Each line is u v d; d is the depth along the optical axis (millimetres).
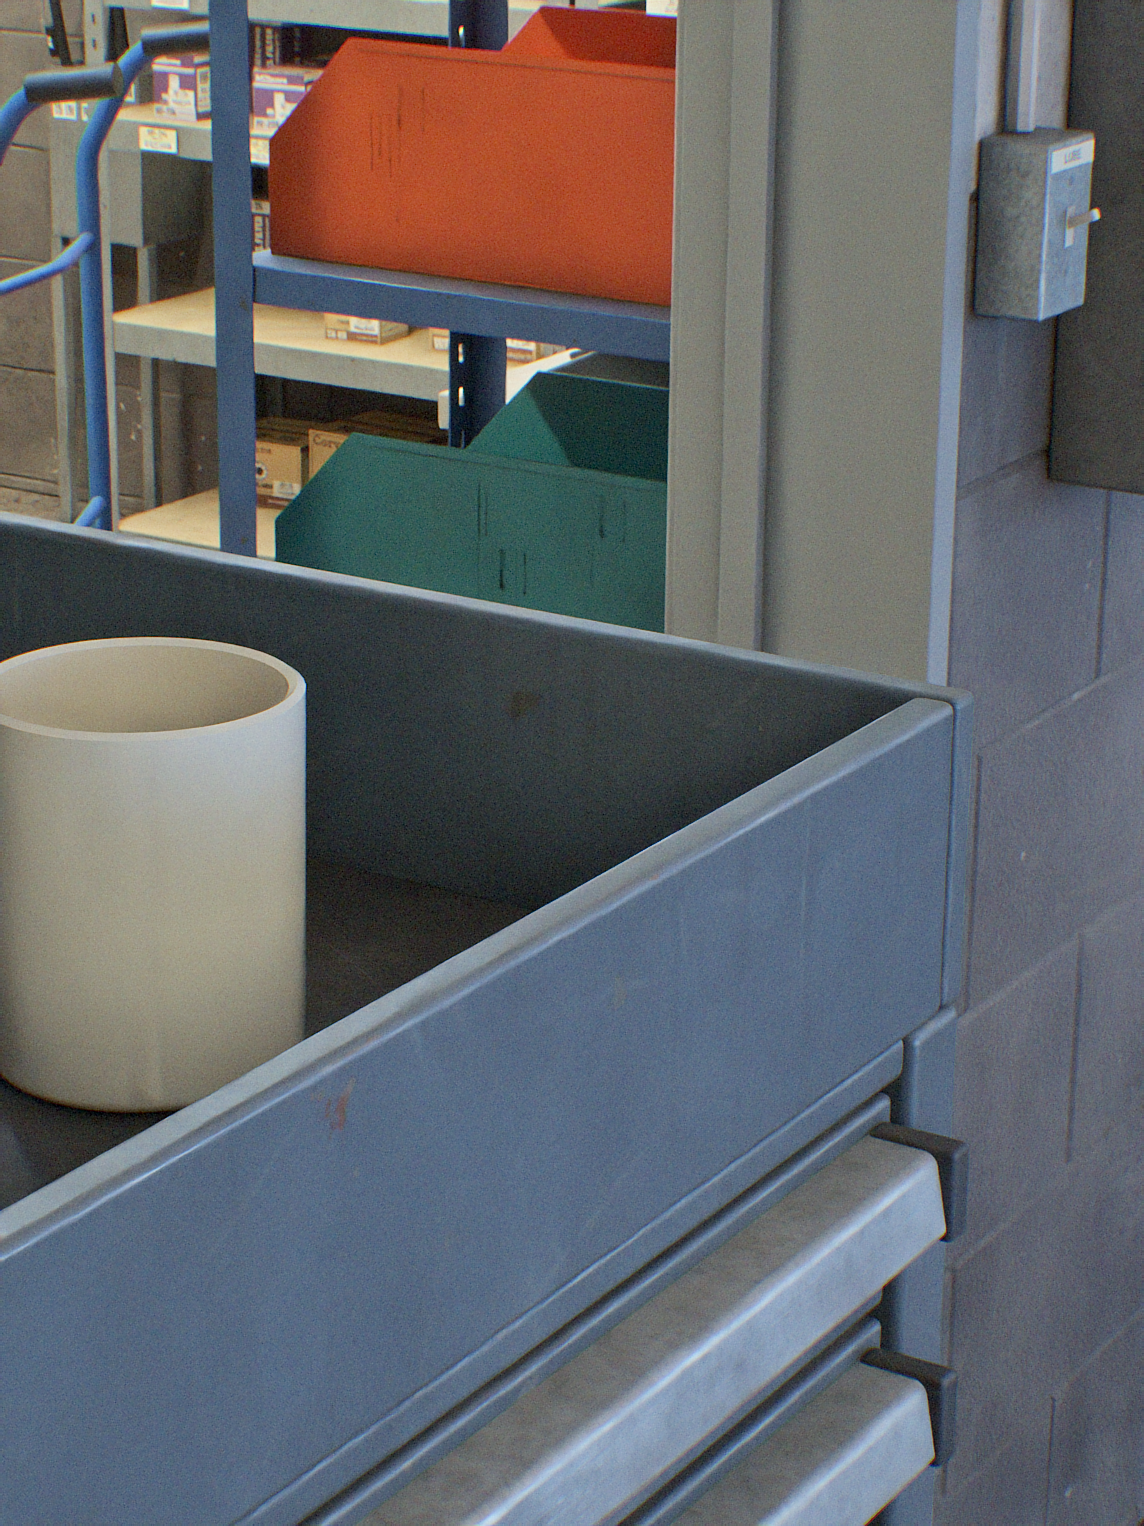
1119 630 2683
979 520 2430
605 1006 765
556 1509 748
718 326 2417
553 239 2617
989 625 2476
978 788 2515
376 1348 709
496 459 2695
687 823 947
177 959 834
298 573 998
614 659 945
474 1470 743
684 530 2475
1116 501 2632
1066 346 2478
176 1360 649
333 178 2707
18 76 6200
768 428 2418
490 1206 738
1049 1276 2800
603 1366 786
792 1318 832
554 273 2625
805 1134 867
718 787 939
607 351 2569
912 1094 915
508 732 970
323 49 5847
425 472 2735
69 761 818
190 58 5478
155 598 1024
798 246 2368
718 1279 826
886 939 882
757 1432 880
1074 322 2470
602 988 762
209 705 888
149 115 5562
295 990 865
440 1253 724
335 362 5439
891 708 904
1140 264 2432
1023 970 2652
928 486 2365
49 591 1045
